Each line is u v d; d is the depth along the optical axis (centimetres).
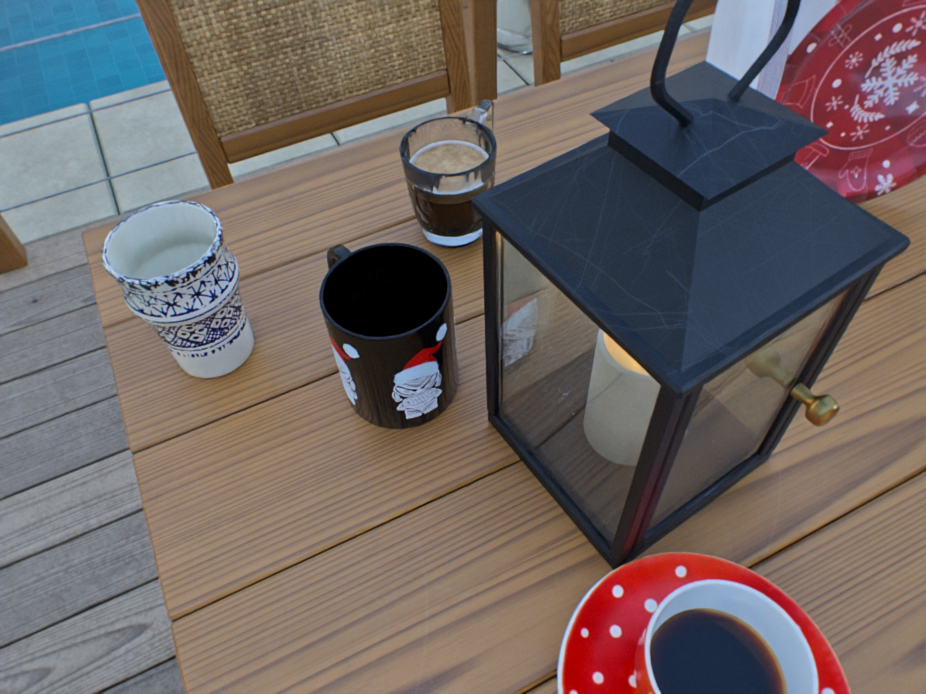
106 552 126.6
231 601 44.8
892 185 63.9
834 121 59.0
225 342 53.2
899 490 47.7
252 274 62.6
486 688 41.1
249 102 96.0
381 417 51.1
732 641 37.8
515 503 48.2
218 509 48.7
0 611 120.8
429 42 102.0
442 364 48.8
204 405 54.1
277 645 43.0
